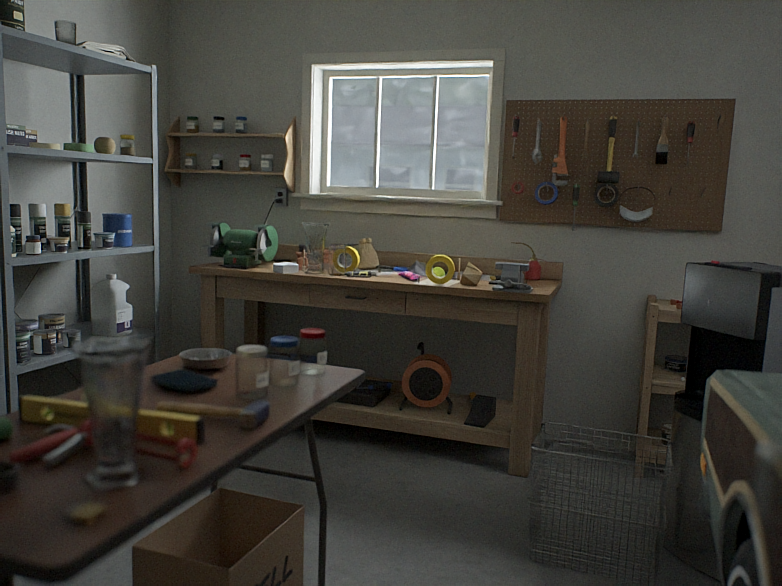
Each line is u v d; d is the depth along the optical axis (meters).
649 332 3.155
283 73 3.957
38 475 1.283
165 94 4.168
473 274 3.223
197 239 4.276
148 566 1.872
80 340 3.089
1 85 2.547
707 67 3.275
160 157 4.171
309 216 4.019
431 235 3.803
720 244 3.354
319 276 3.371
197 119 4.099
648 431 3.492
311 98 3.905
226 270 3.526
